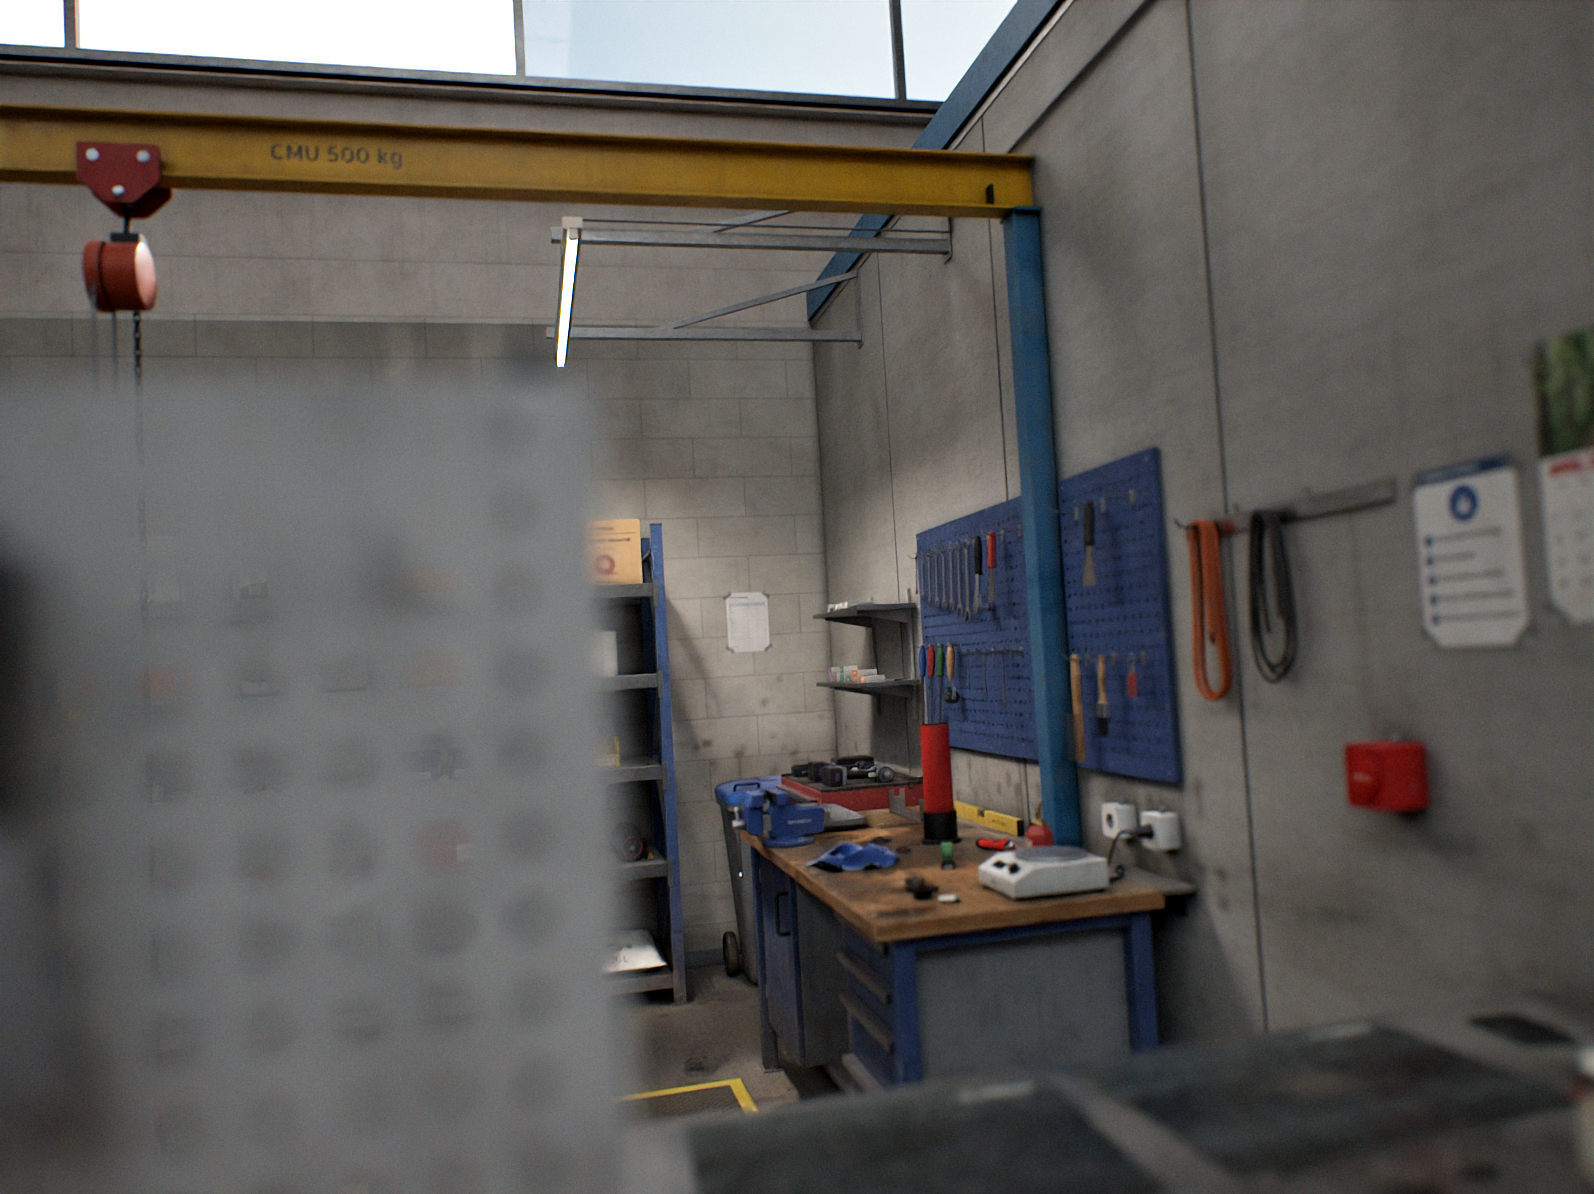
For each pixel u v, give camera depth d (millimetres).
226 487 517
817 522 5905
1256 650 2366
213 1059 502
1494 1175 1168
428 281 5632
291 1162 506
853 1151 1292
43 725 494
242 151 2875
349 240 5567
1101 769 3084
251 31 5548
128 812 500
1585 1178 1138
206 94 5455
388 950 521
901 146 6269
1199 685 2550
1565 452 1693
